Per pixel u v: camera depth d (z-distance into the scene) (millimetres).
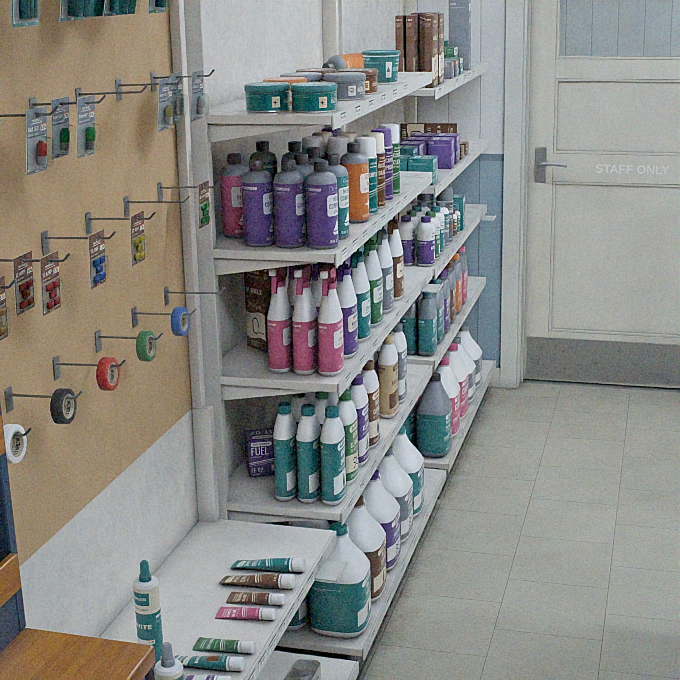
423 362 4152
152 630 2327
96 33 2322
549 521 4092
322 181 2793
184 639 2470
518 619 3478
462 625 3454
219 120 2776
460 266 4658
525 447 4729
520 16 4930
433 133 4476
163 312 2721
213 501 2982
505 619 3480
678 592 3601
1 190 2020
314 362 2961
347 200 2928
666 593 3598
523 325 5395
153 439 2705
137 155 2538
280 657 3056
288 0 3480
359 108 2927
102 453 2455
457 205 4556
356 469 3171
